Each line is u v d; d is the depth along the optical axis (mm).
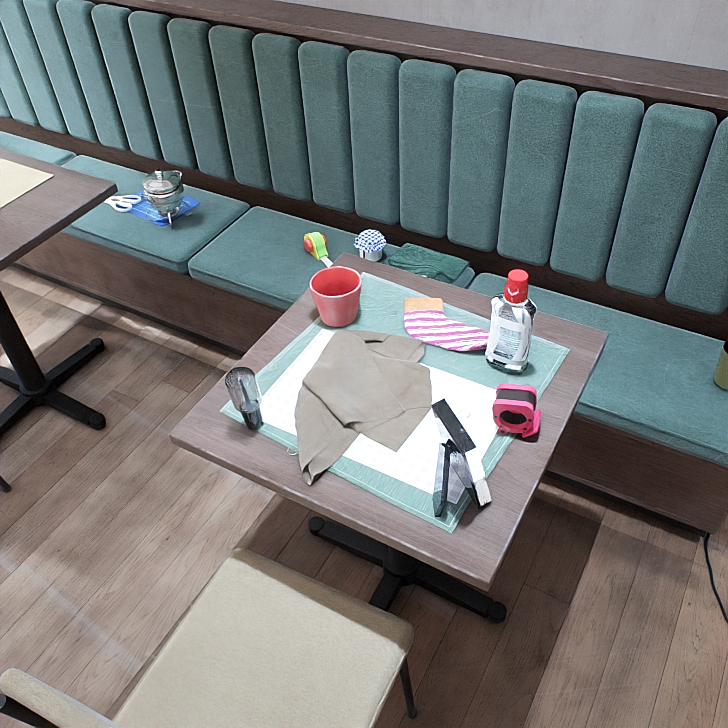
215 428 1349
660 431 1696
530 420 1259
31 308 2829
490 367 1431
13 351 2268
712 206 1699
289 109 2152
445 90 1861
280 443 1316
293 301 2087
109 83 2496
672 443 1698
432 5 1940
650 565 1927
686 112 1617
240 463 1287
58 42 2475
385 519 1190
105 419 2354
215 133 2373
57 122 2764
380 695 1273
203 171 2525
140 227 2376
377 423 1333
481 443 1294
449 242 2260
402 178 2108
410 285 1633
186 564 1987
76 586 1953
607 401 1745
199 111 2345
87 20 2346
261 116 2253
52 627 1871
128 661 1798
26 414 2420
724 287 1816
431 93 1881
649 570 1916
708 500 1826
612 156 1744
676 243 1818
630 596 1866
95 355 2617
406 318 1537
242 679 1298
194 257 2247
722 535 1982
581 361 1435
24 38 2549
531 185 1906
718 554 1941
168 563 1992
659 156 1687
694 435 1664
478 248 2133
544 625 1820
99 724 907
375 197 2202
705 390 1753
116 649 1822
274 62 2070
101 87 2509
